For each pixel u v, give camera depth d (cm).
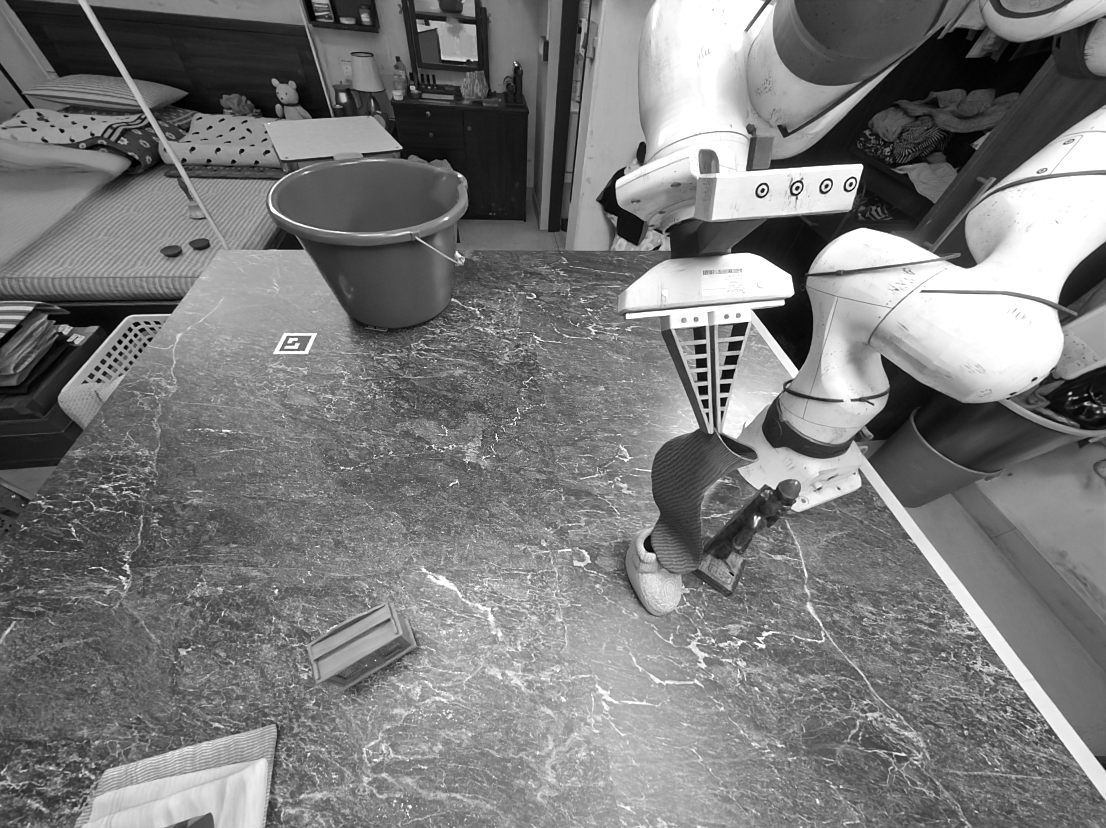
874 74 25.6
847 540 62.6
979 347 38.0
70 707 41.8
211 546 53.5
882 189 160.6
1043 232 37.7
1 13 220.5
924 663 52.1
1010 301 37.5
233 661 45.6
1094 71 41.1
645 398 78.7
